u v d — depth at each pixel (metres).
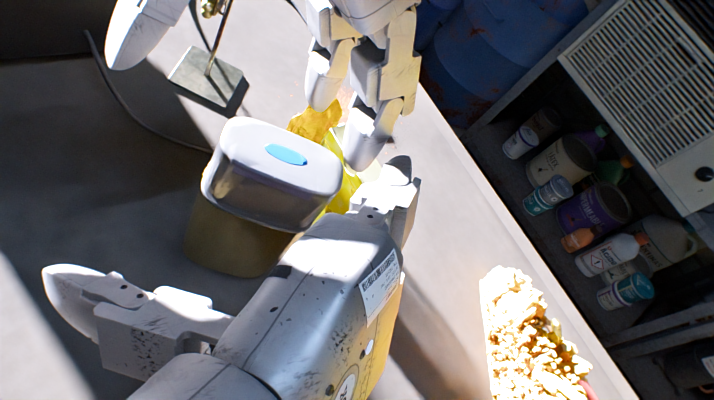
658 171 1.311
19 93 0.345
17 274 0.289
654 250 1.745
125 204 0.340
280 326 0.152
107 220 0.329
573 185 1.972
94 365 0.284
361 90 0.240
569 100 1.992
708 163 1.221
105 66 0.388
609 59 1.324
